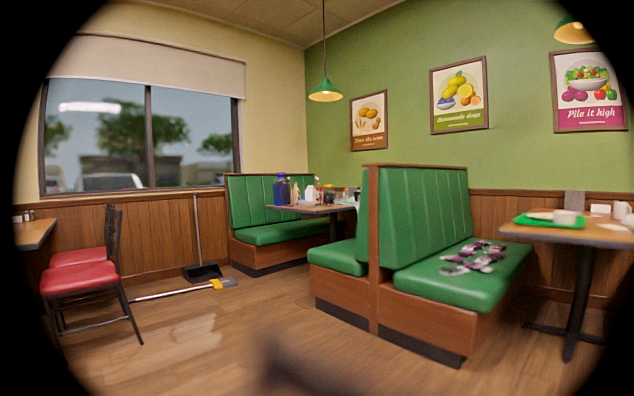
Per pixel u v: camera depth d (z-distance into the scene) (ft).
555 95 5.482
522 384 3.446
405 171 5.019
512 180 6.439
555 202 5.802
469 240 6.689
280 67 10.548
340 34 9.773
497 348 4.404
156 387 3.564
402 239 4.748
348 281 5.418
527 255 5.492
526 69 5.872
